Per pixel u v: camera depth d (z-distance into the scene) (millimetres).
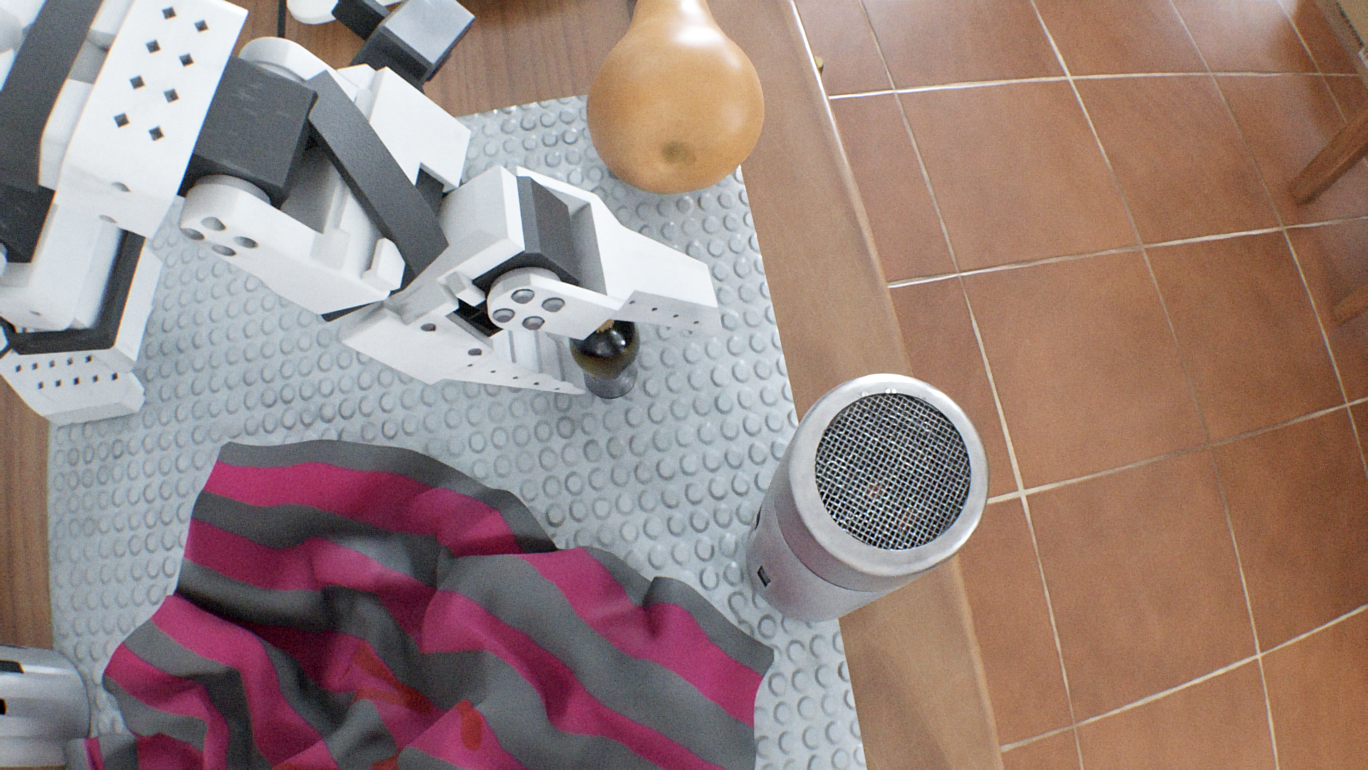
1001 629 1150
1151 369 1268
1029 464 1221
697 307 294
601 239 275
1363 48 1449
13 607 316
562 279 258
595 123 335
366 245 217
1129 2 1502
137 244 296
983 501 210
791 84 397
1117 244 1332
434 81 397
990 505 1202
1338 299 1316
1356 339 1293
